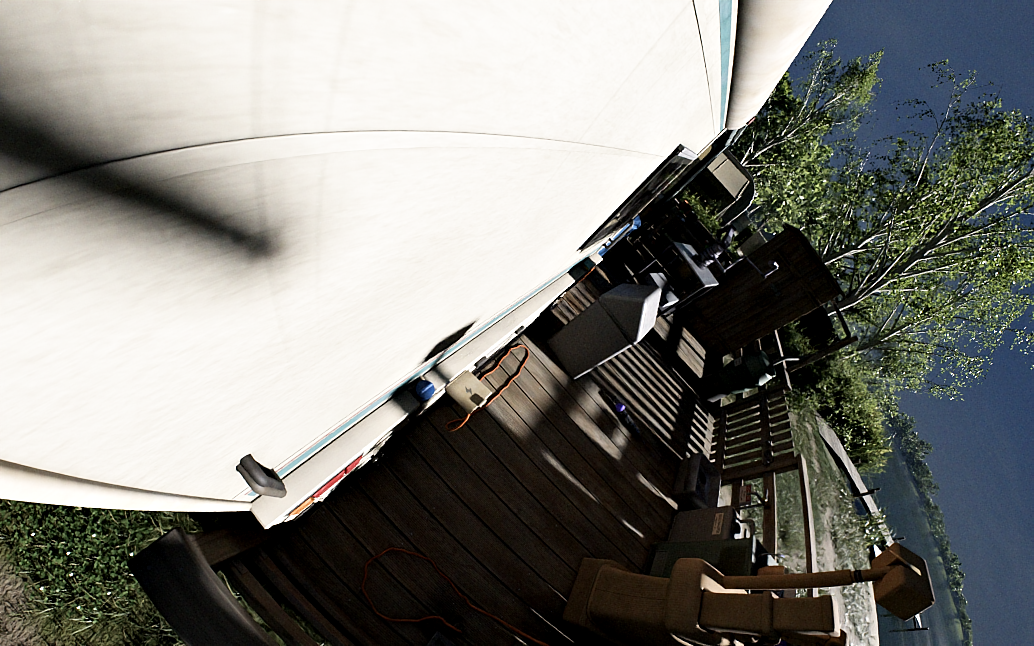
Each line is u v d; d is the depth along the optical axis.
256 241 0.138
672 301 3.274
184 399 0.170
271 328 0.204
